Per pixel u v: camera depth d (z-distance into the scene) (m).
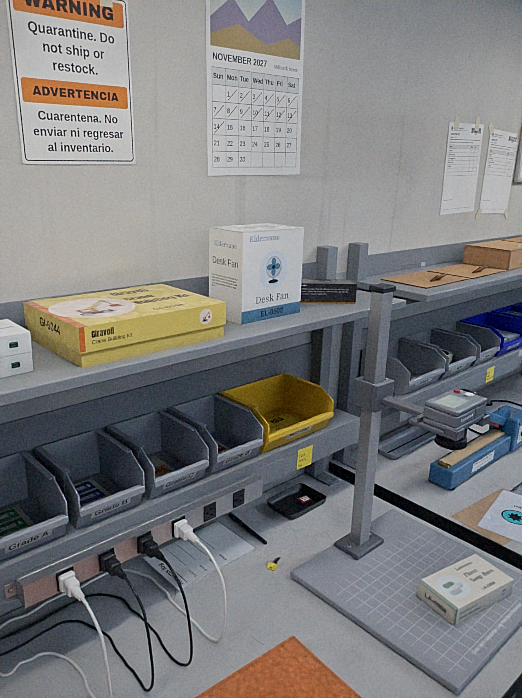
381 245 1.716
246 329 1.112
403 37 1.562
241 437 1.335
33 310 0.975
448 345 1.959
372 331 1.206
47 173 1.013
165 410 1.307
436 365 1.789
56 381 0.832
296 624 1.153
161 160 1.157
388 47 1.531
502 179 2.113
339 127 1.478
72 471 1.169
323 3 1.344
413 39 1.592
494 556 1.469
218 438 1.376
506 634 1.119
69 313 0.938
